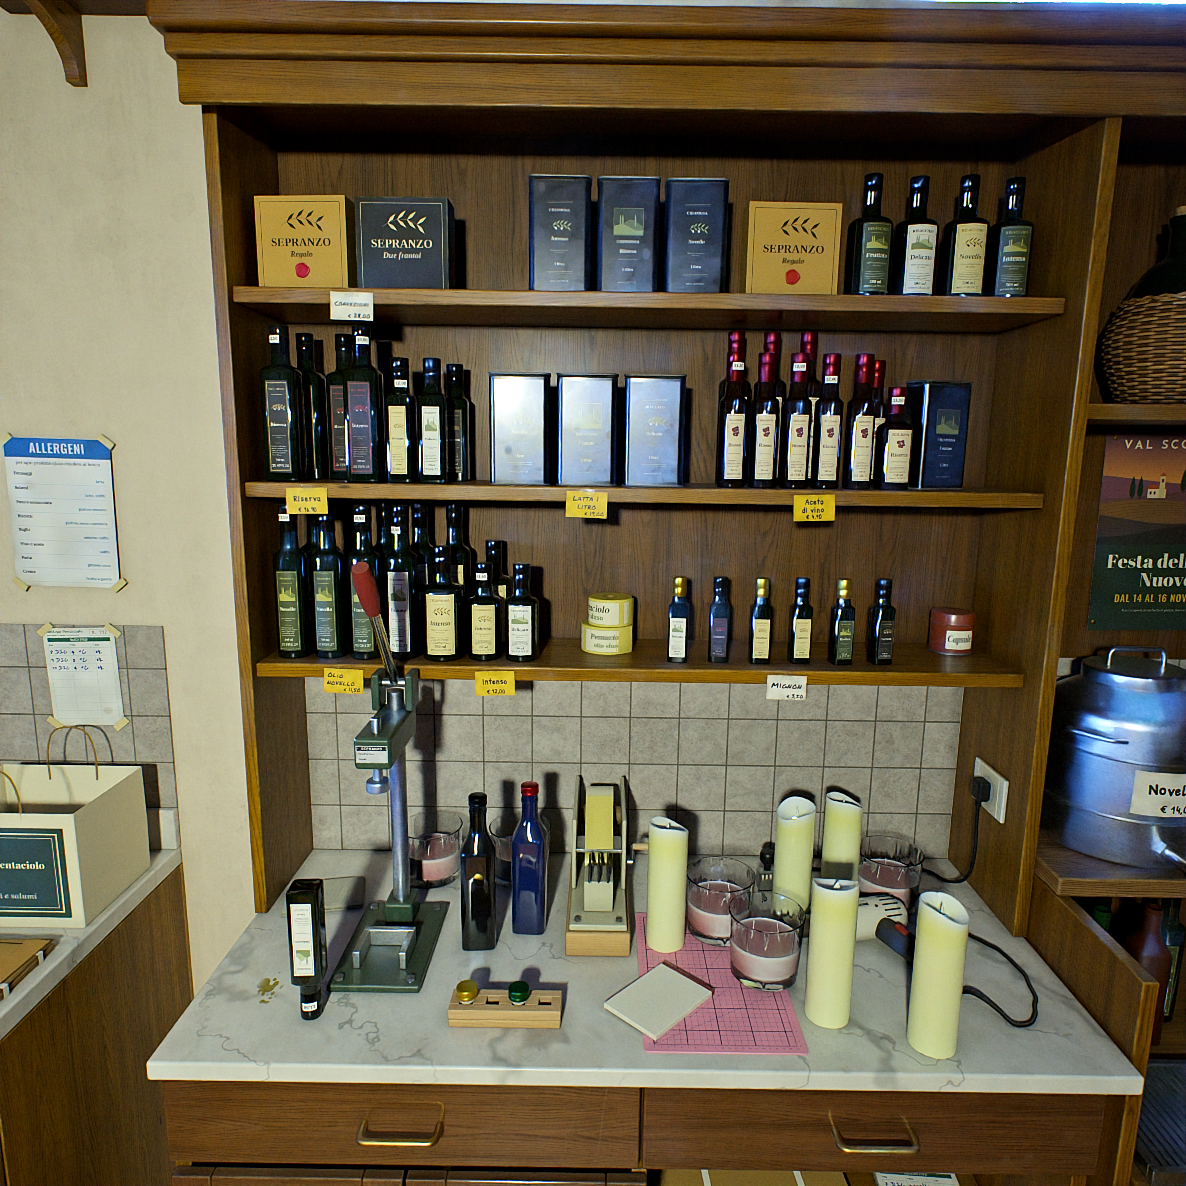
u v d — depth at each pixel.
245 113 1.387
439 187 1.534
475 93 1.226
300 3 1.174
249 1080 1.164
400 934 1.410
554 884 1.645
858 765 1.733
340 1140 1.196
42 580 1.670
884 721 1.716
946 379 1.592
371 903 1.542
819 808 1.751
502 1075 1.160
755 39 1.202
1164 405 1.348
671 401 1.405
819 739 1.723
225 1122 1.191
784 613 1.676
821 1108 1.183
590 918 1.428
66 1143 1.408
